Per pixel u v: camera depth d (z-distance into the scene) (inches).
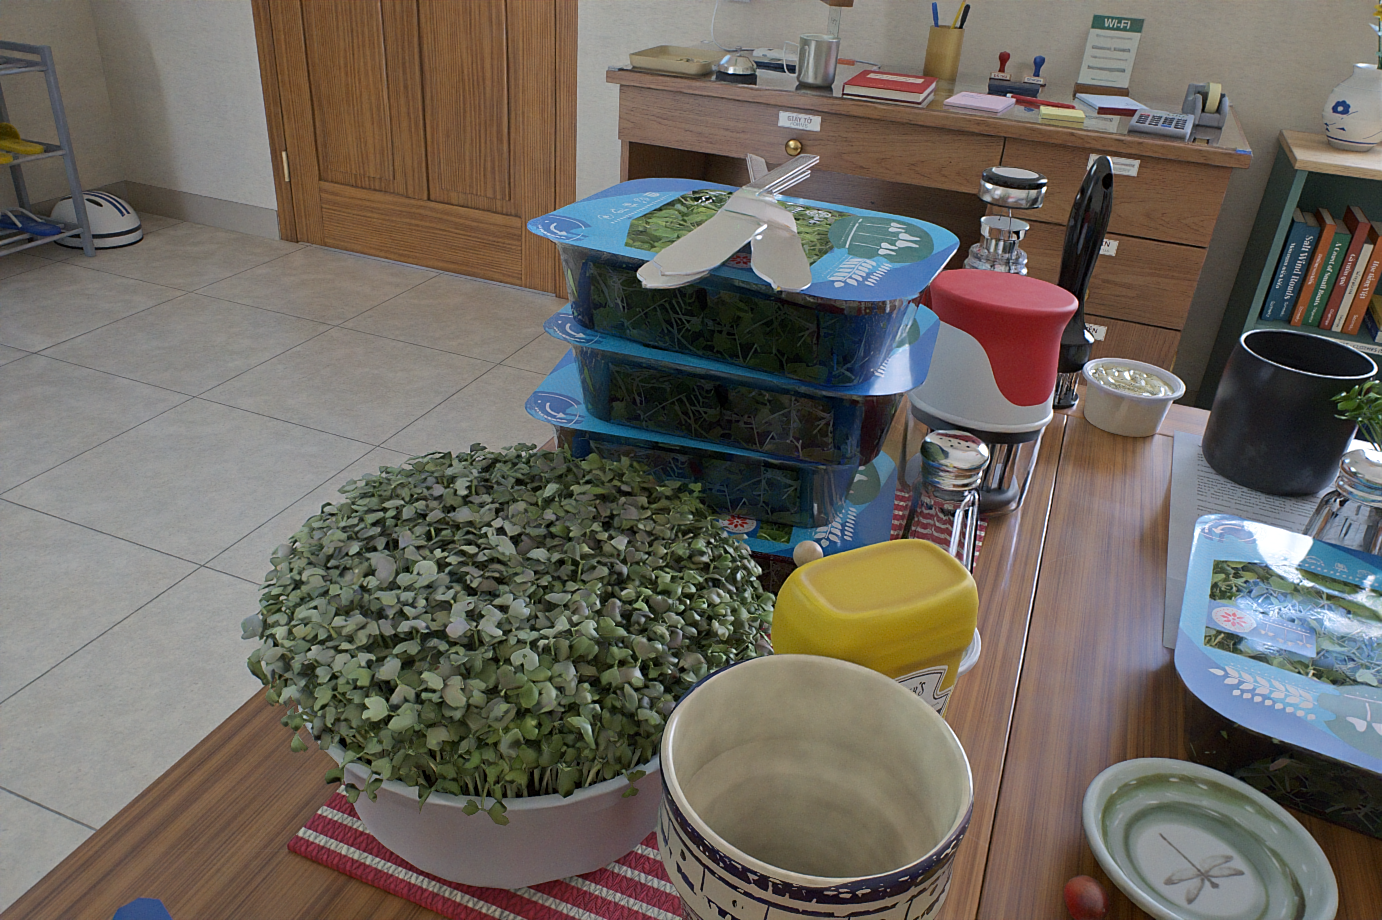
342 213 128.38
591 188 114.22
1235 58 86.87
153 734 58.20
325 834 16.75
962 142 77.22
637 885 16.27
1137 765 18.17
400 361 103.64
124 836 16.65
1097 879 17.08
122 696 60.64
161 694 60.98
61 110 116.07
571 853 15.56
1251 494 28.81
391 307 116.03
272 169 129.47
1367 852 17.93
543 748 13.72
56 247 126.38
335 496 81.02
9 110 122.68
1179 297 76.21
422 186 122.32
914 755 12.66
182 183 136.00
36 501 77.86
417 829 15.18
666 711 13.73
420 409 94.80
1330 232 79.56
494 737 13.28
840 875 13.79
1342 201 87.61
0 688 60.60
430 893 15.91
